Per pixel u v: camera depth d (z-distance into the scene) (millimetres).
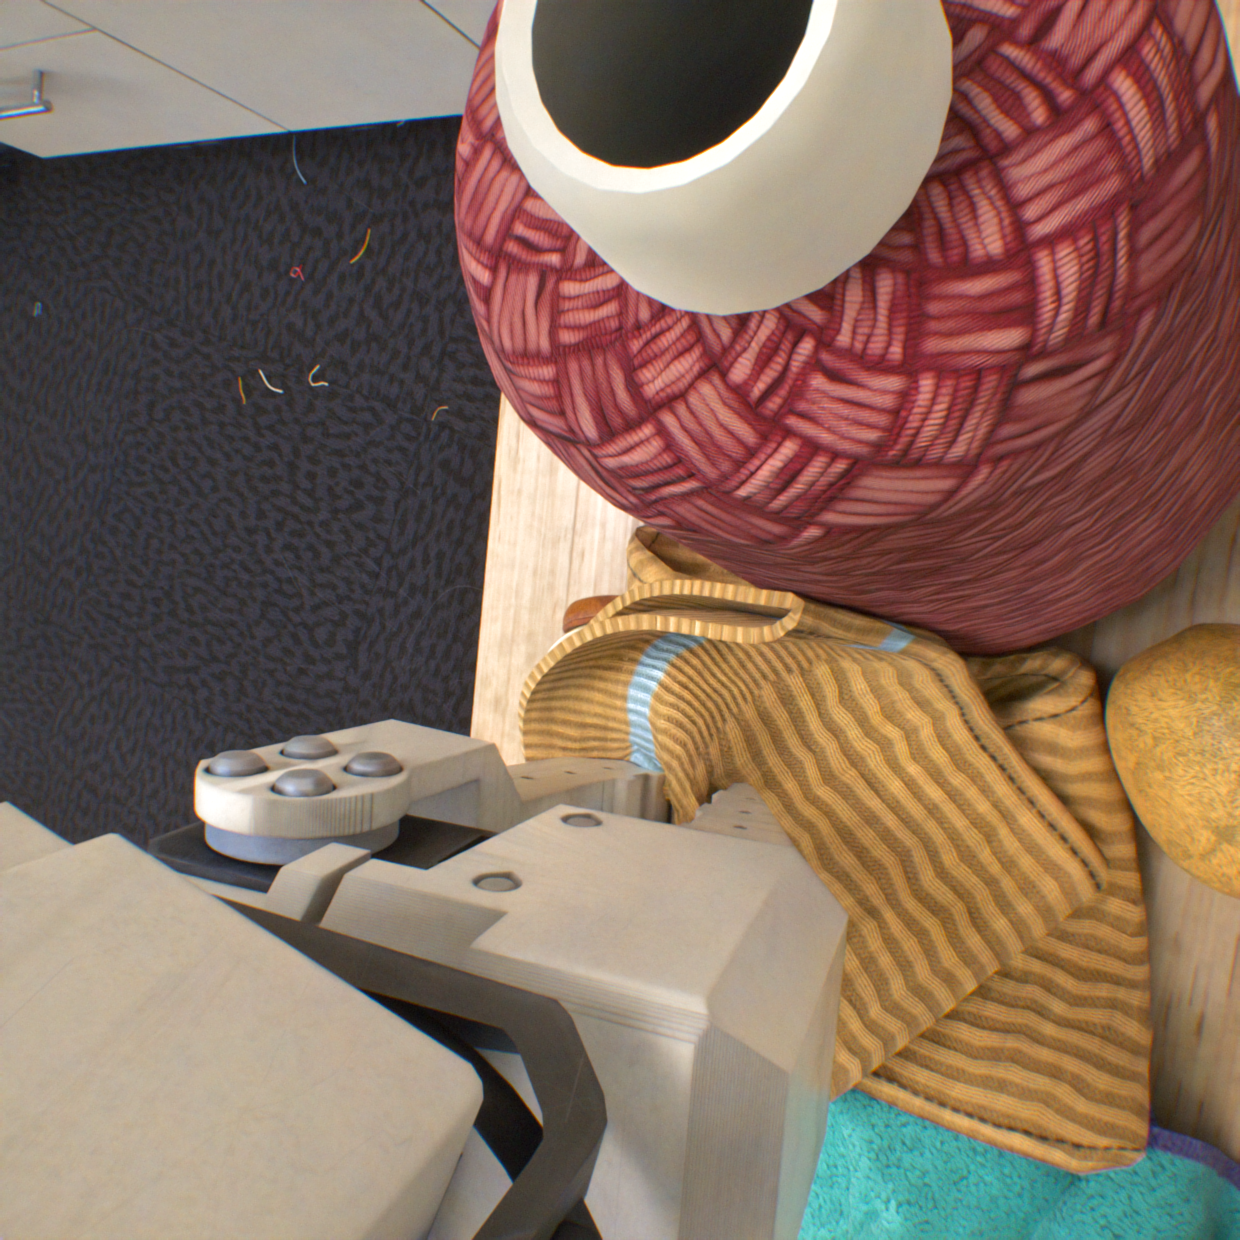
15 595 1609
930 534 104
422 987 67
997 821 192
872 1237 210
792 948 89
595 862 97
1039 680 208
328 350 1311
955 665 172
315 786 101
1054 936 204
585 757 176
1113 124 78
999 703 206
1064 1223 198
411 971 68
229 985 56
